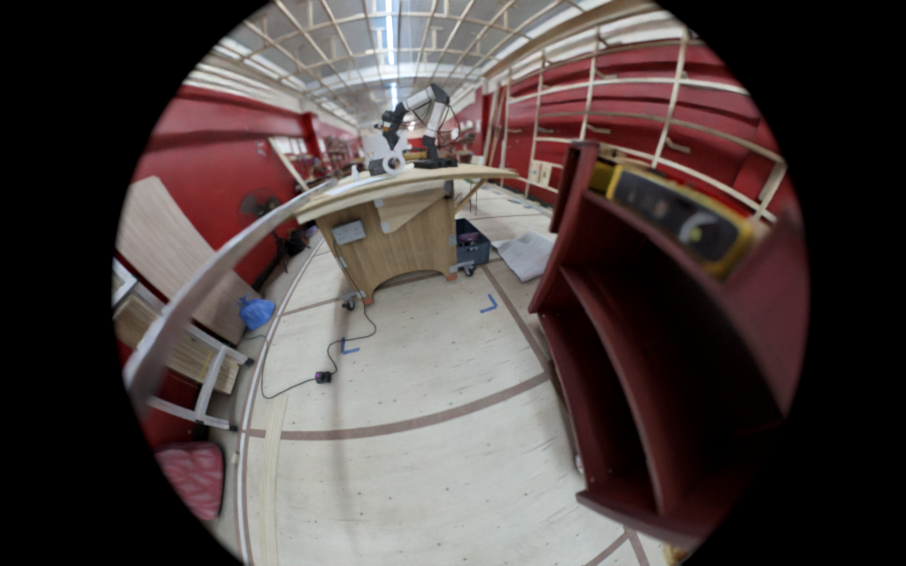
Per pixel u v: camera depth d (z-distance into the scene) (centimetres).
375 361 76.1
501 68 160.7
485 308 100.2
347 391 63.7
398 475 41.1
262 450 31.6
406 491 36.8
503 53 129.4
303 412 52.1
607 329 37.5
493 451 48.9
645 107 52.3
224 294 65.1
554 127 159.2
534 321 92.6
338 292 111.5
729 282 6.8
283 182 153.6
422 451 48.9
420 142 1034.1
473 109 320.4
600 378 53.2
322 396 59.8
